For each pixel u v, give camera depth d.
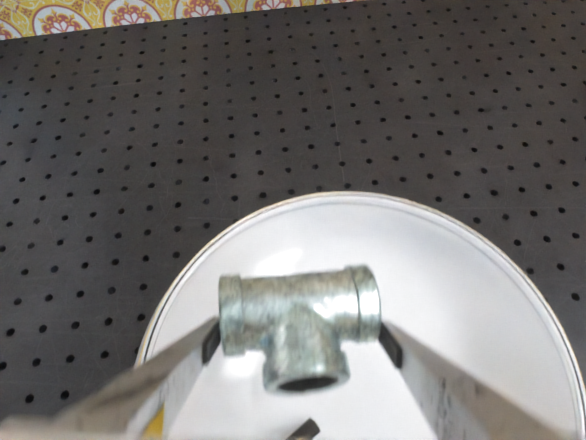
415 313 0.283
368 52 0.464
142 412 0.077
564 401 0.217
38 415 0.275
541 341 0.236
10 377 0.289
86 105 0.435
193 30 0.499
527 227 0.337
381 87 0.432
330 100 0.425
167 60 0.470
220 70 0.457
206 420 0.247
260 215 0.248
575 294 0.307
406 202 0.249
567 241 0.329
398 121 0.405
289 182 0.371
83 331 0.305
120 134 0.411
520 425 0.072
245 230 0.272
